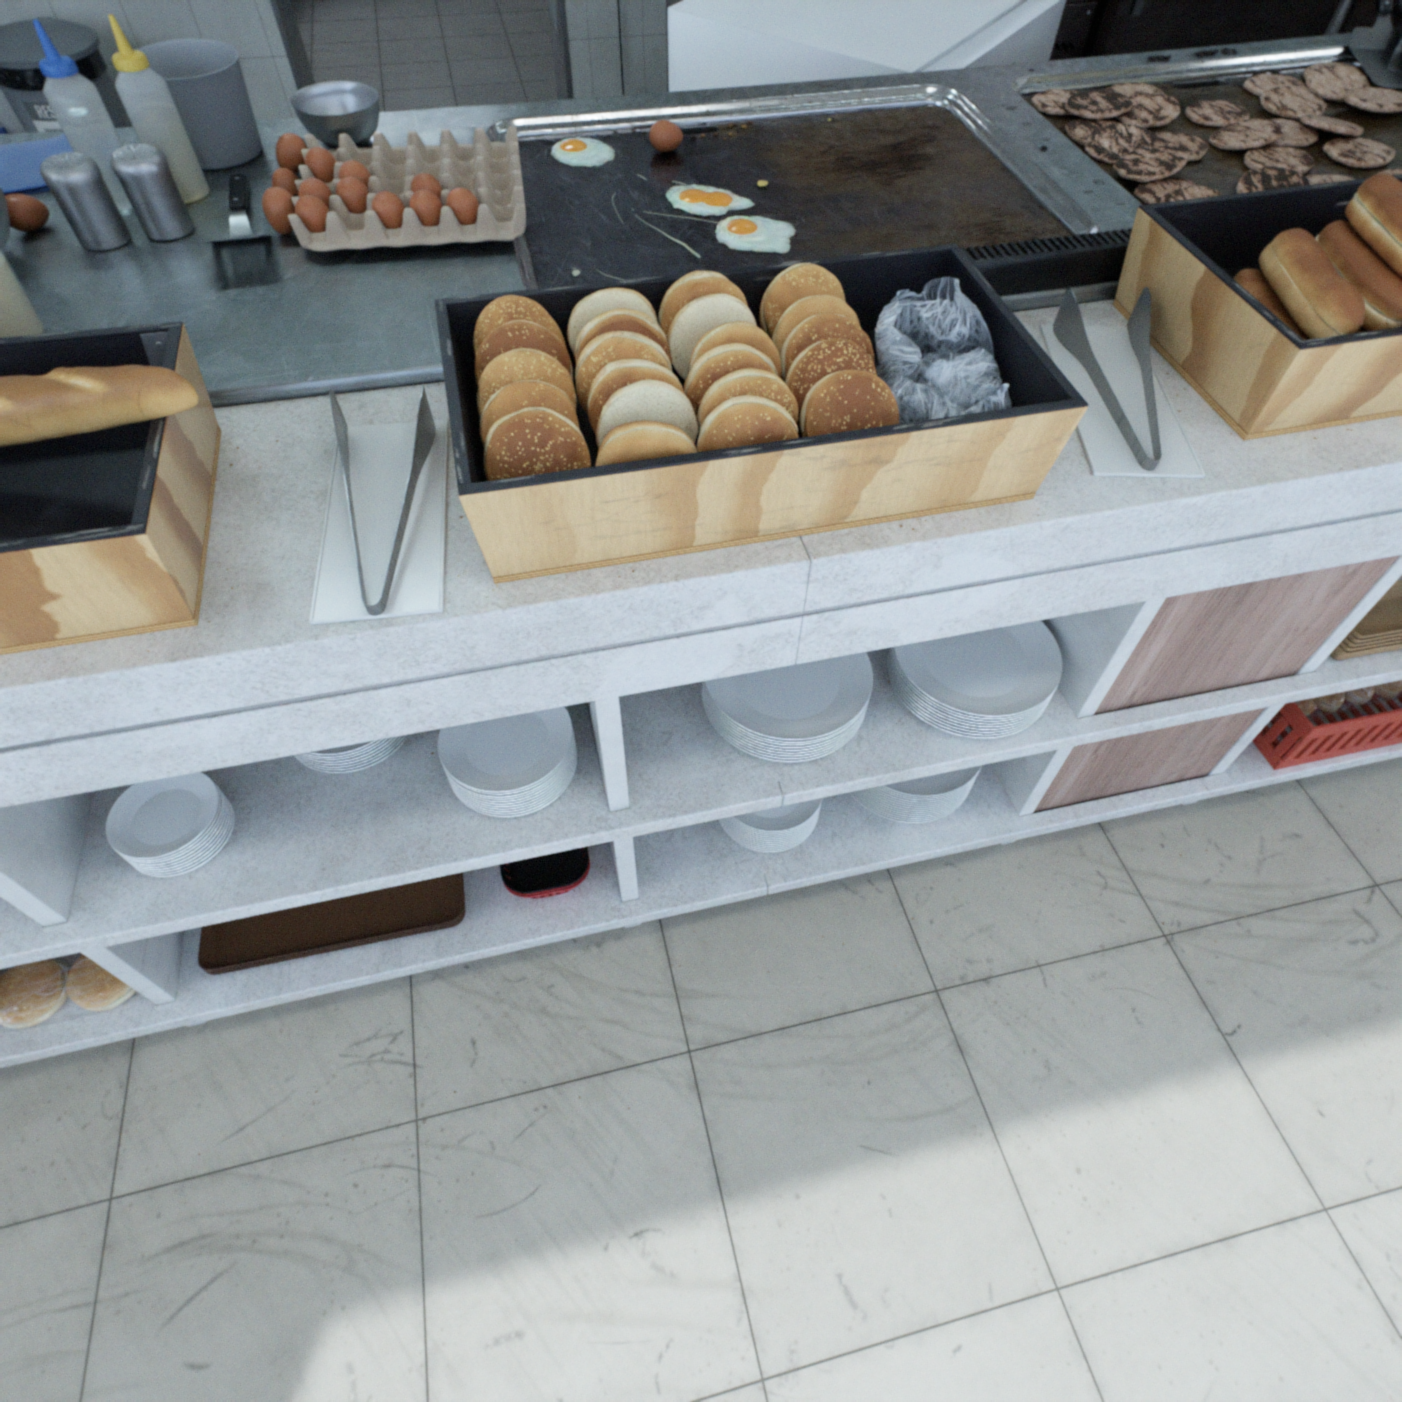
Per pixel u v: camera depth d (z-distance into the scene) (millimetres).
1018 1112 1468
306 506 1015
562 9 3158
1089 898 1698
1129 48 3031
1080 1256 1350
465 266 1301
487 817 1291
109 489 963
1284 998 1591
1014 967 1614
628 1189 1390
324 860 1245
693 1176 1402
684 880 1574
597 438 944
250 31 3014
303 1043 1513
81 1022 1413
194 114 1393
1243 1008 1578
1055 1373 1266
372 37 4306
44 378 873
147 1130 1431
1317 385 1063
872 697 1435
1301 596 1299
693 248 1397
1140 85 1782
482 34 4364
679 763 1352
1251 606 1287
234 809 1292
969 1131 1449
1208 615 1279
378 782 1323
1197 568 1166
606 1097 1469
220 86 1387
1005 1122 1458
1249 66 1851
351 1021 1536
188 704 924
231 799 1301
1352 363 1045
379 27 4386
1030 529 1025
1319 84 1772
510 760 1264
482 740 1283
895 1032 1540
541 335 988
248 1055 1500
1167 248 1171
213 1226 1354
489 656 975
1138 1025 1556
